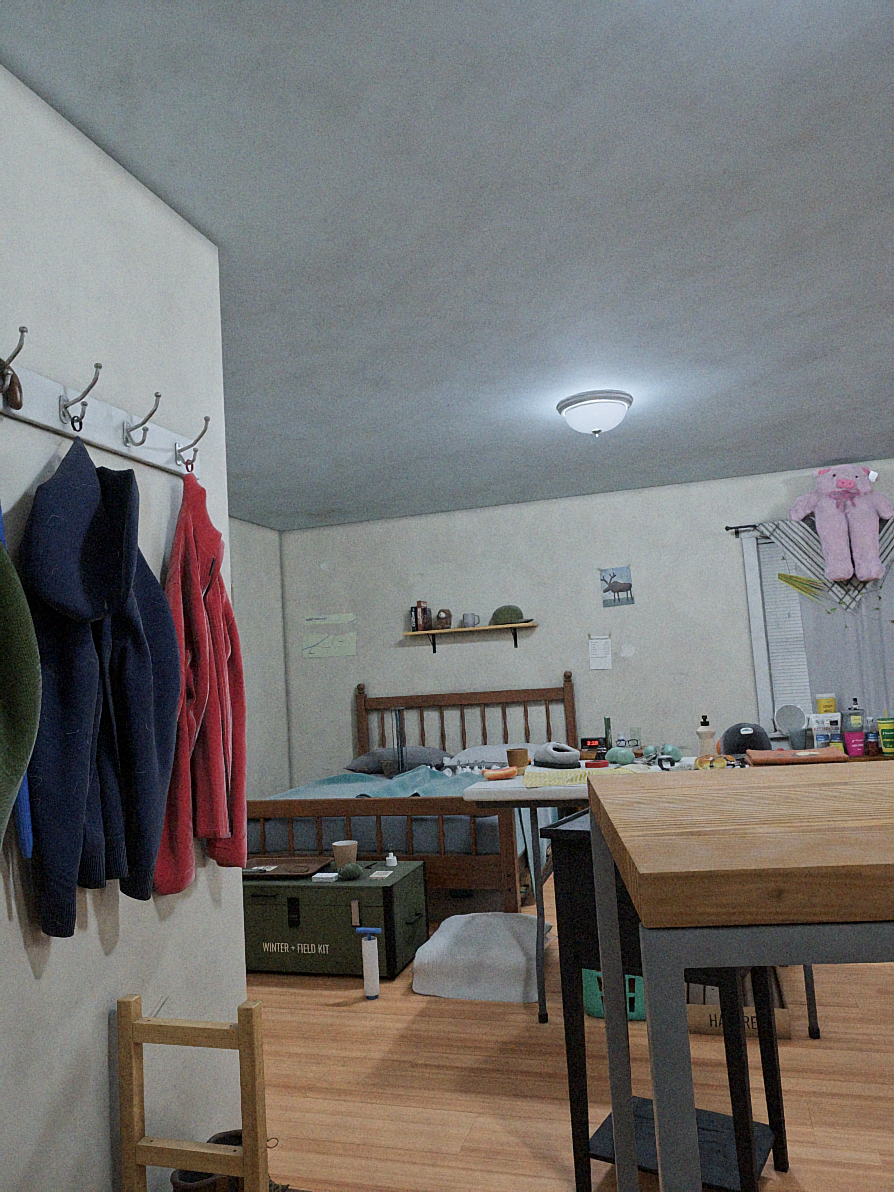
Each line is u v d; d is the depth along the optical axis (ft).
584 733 18.332
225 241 7.168
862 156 6.507
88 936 5.092
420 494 17.540
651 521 18.241
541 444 14.263
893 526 16.435
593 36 5.094
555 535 18.826
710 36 5.153
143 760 4.995
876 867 1.714
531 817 9.338
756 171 6.620
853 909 1.711
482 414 12.410
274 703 19.843
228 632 6.293
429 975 9.952
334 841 12.832
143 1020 5.149
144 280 6.208
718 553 17.794
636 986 8.791
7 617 4.103
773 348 10.466
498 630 19.047
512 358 10.260
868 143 6.344
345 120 5.717
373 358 9.985
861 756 15.433
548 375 10.933
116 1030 5.252
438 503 18.612
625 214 7.133
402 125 5.805
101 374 5.654
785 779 2.934
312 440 13.200
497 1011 9.281
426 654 19.499
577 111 5.772
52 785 4.592
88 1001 5.046
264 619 19.734
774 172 6.649
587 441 14.247
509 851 11.818
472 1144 6.691
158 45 4.952
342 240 7.270
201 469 6.717
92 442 5.443
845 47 5.319
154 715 5.180
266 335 9.141
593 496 18.643
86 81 5.206
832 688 16.771
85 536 4.752
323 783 16.283
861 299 9.164
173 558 6.035
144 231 6.260
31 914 4.690
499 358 10.234
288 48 5.038
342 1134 6.958
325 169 6.249
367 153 6.090
